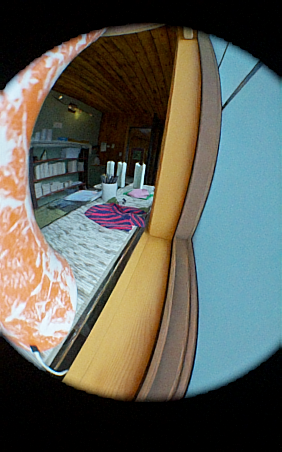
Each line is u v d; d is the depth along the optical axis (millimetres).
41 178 1276
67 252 200
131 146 6343
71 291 112
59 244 212
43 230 234
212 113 175
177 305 149
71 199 451
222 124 159
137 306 163
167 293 195
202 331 74
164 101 1197
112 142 2634
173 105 205
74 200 468
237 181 122
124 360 52
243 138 94
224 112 135
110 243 263
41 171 1221
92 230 296
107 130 2497
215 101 151
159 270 259
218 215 175
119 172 821
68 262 177
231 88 67
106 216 372
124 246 264
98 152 2846
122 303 164
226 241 128
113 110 2041
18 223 51
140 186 798
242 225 99
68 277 127
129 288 201
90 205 448
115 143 2631
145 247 335
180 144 255
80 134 1959
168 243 367
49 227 255
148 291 200
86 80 601
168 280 232
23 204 61
